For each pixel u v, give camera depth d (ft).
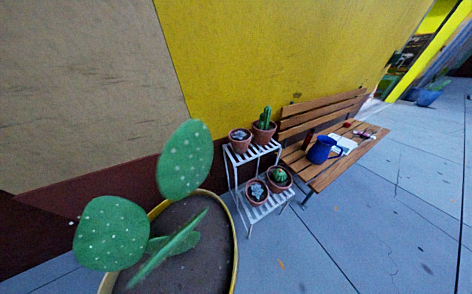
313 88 2.623
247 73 1.619
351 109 4.011
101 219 0.802
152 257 0.493
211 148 0.788
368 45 2.769
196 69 1.289
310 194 2.560
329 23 1.826
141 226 0.931
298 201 3.039
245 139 1.741
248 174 3.435
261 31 1.398
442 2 7.999
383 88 12.037
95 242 0.798
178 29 1.040
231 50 1.354
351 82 3.444
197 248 1.507
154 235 1.634
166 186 0.495
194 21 1.062
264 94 1.994
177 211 1.910
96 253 0.808
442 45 7.453
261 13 1.289
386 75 10.973
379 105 9.773
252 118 2.181
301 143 3.146
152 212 1.779
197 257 1.433
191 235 1.180
